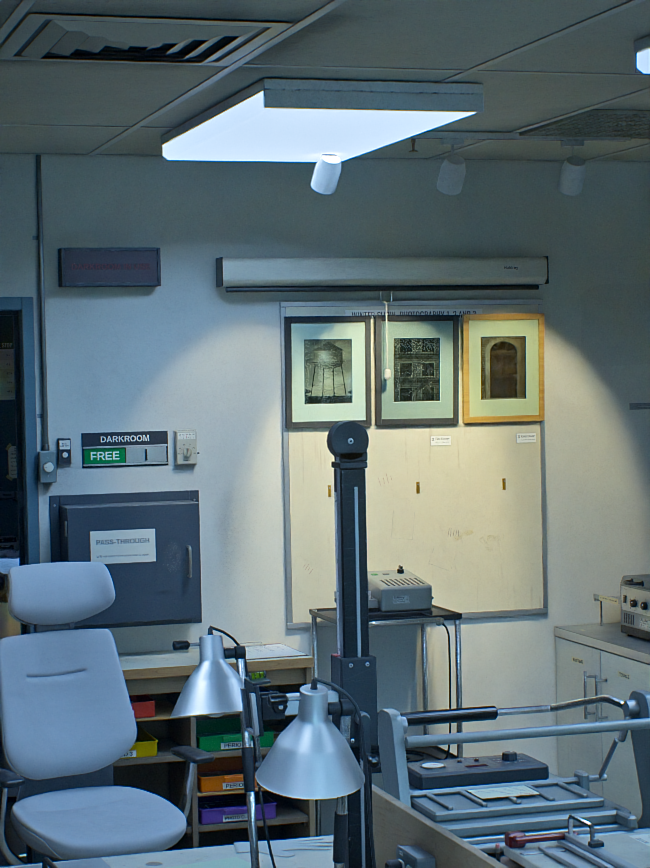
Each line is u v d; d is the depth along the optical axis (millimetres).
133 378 6732
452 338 7037
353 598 3277
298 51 4621
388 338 6966
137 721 6755
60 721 6099
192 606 6658
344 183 6939
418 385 7012
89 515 6546
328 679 6968
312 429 6912
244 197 6832
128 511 6584
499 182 7113
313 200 6907
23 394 6622
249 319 6849
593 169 7221
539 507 7177
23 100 5345
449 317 7021
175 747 6063
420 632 7067
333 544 6946
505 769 4258
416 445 7029
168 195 6752
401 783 3898
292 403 6875
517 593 7160
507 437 7132
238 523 6856
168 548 6628
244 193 6832
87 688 6149
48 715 6083
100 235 6686
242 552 6863
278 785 2912
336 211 6933
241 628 6869
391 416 6987
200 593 6665
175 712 3505
